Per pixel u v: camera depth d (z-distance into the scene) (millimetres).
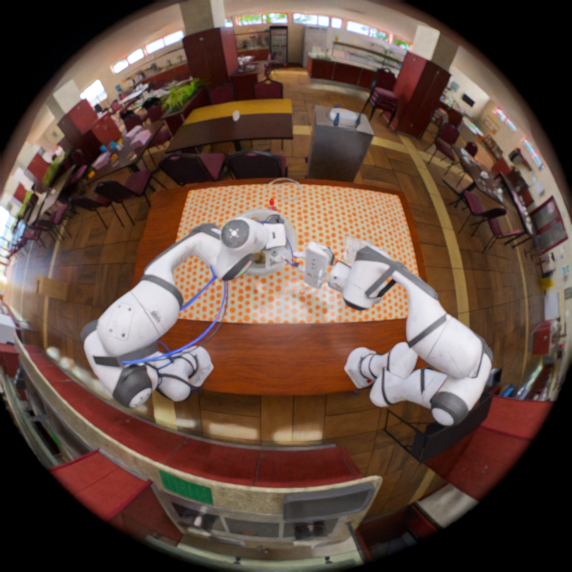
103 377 215
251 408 1462
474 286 1716
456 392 205
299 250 1009
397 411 1390
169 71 3064
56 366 1222
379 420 1379
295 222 1054
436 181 2180
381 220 1061
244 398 1489
